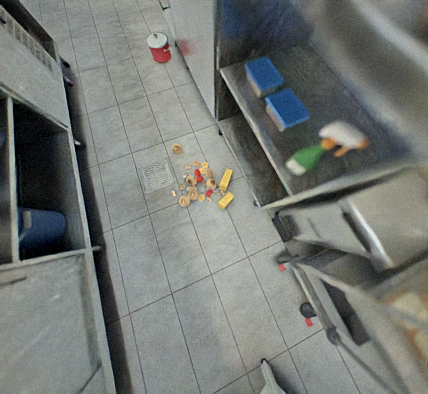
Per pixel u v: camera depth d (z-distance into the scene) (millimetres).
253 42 611
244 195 1024
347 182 291
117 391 732
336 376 759
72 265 684
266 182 878
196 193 964
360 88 591
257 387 743
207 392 736
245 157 923
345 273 722
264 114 589
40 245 709
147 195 1015
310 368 767
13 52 771
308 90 627
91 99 1242
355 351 789
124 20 1538
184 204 949
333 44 196
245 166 906
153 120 1190
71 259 690
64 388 503
